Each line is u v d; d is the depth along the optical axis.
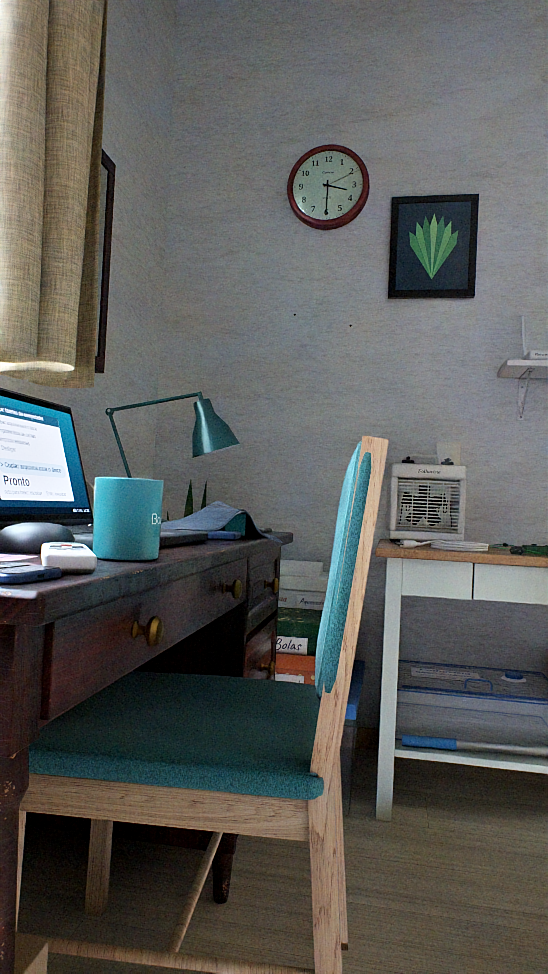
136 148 2.216
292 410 2.410
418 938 1.305
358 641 2.341
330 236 2.404
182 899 1.396
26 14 1.052
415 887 1.481
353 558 0.890
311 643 1.838
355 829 1.733
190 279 2.496
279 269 2.435
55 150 1.153
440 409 2.315
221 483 2.450
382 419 2.350
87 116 1.210
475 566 1.767
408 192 2.358
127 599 0.759
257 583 1.496
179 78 2.528
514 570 1.749
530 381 2.263
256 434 2.431
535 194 2.279
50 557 0.626
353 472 0.898
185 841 1.388
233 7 2.498
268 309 2.437
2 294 1.045
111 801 0.928
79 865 1.505
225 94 2.493
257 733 0.999
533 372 2.171
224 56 2.498
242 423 2.442
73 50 1.168
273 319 2.433
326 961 0.880
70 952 0.927
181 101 2.524
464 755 1.768
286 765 0.901
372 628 2.334
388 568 1.804
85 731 0.976
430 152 2.348
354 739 2.319
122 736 0.957
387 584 1.803
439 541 1.859
